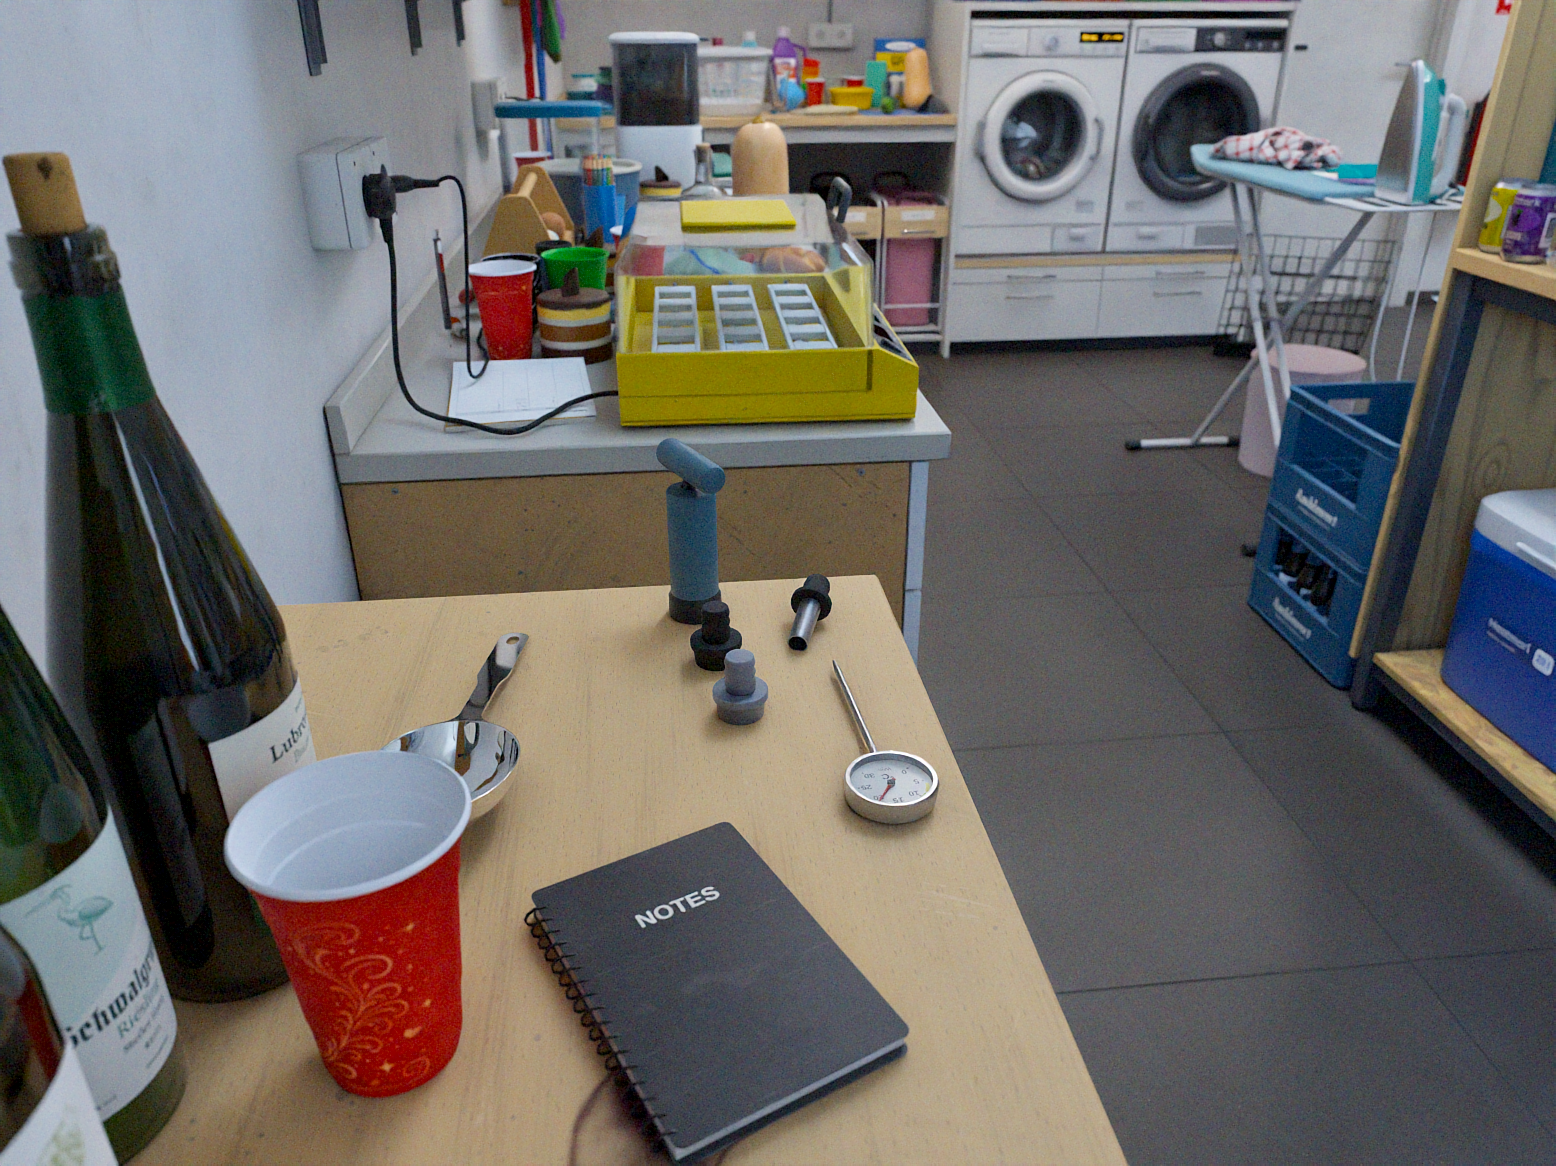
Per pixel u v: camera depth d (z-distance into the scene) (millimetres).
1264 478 3446
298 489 988
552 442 1120
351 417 1099
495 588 1173
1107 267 4564
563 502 1141
